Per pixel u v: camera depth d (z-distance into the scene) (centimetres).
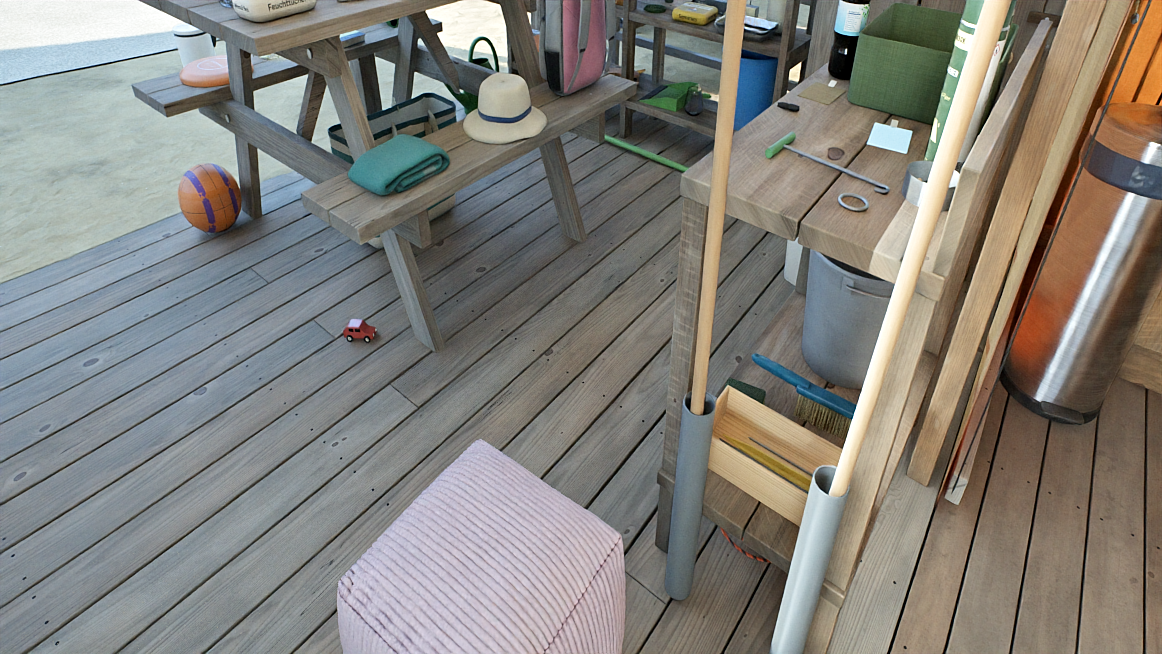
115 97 337.5
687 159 295.3
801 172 102.1
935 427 149.2
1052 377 170.5
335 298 209.4
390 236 182.2
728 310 209.4
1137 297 154.4
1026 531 147.7
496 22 463.5
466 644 84.3
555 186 236.0
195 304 205.2
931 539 145.6
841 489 96.8
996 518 150.2
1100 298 157.0
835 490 97.5
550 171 234.8
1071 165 231.3
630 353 192.3
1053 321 166.7
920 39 139.6
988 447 166.9
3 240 231.4
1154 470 162.4
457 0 190.0
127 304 204.2
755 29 262.3
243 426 166.7
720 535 145.5
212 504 148.3
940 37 137.2
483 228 244.8
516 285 217.1
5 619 127.3
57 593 131.4
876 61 119.9
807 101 126.3
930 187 72.9
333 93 173.8
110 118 316.5
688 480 116.1
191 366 183.3
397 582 90.5
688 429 111.0
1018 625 130.6
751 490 126.4
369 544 141.6
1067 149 121.5
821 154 107.5
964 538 146.0
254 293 210.4
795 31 245.1
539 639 87.2
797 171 102.3
